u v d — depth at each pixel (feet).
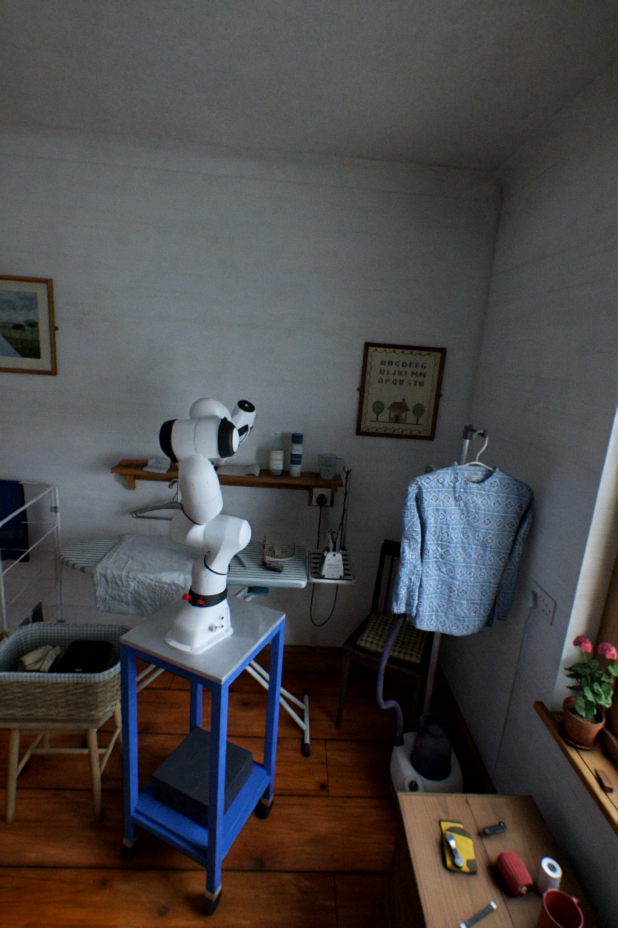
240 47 4.230
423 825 4.287
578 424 4.687
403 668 6.638
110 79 4.934
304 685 8.235
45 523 7.484
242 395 7.414
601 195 4.561
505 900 3.740
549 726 4.677
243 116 5.515
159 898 4.948
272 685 5.444
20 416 7.365
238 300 7.084
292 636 8.438
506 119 5.120
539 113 4.946
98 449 7.529
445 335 7.313
